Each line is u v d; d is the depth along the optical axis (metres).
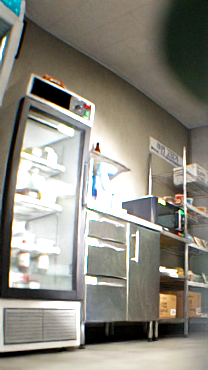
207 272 0.141
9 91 1.703
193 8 0.180
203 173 3.922
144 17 2.242
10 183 1.615
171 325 4.150
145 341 2.893
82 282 2.092
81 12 2.129
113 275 2.384
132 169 3.482
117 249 2.393
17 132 1.605
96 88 2.933
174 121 4.192
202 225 4.446
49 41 2.330
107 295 2.337
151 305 2.770
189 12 0.185
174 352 2.082
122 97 3.279
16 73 2.126
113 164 2.827
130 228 2.529
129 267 2.530
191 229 4.527
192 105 3.914
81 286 2.085
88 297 2.186
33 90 1.634
